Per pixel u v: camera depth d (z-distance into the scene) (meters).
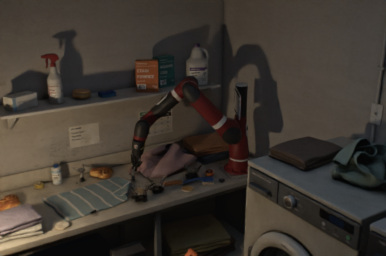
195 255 2.144
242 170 3.148
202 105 2.812
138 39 3.140
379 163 1.992
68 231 2.467
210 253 3.326
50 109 2.681
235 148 3.116
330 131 2.764
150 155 3.231
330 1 2.596
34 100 2.727
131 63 3.162
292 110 3.010
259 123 3.323
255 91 3.299
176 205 2.880
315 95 2.816
